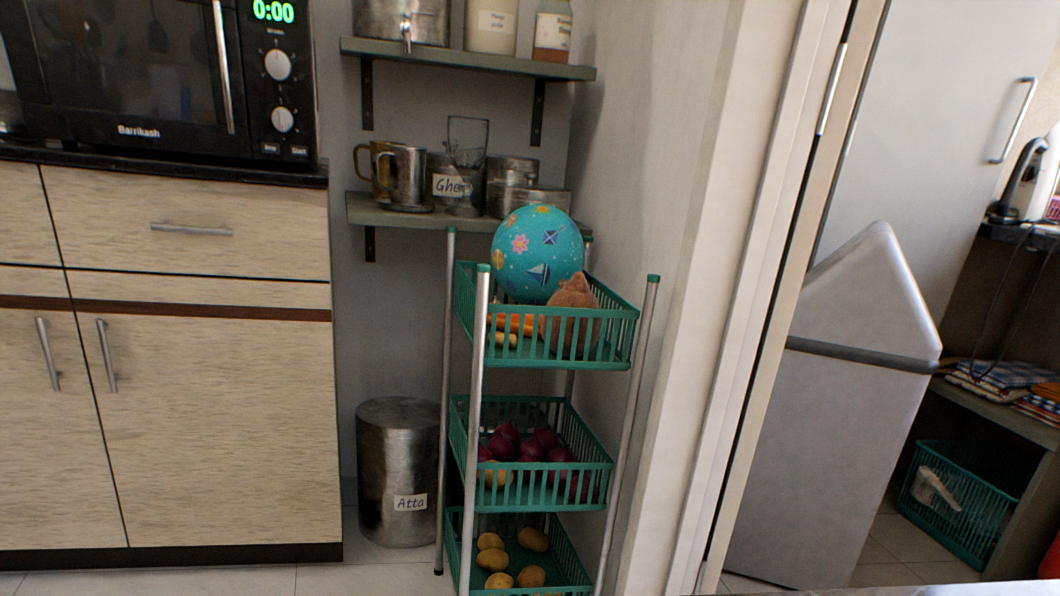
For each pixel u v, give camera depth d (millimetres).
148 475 1577
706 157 1055
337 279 1786
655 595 1465
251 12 1191
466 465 1298
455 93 1626
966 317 2405
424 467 1831
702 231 1092
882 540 2242
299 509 1692
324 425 1595
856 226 1867
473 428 1254
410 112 1628
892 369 1594
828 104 1027
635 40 1322
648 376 1324
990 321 2431
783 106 1010
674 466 1308
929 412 2583
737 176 1059
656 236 1265
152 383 1476
